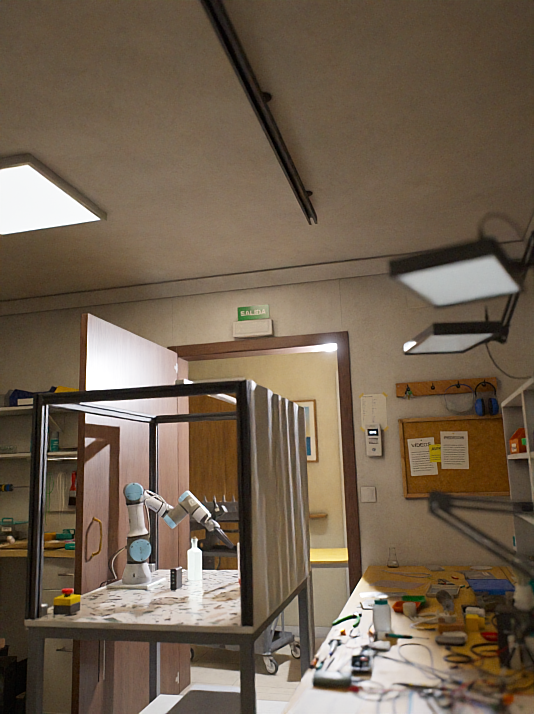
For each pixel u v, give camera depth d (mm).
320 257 3622
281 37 1768
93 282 3955
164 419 3160
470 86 2025
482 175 2654
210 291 3962
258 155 2428
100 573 2808
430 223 3164
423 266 1095
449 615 1997
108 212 2910
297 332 3775
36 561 2089
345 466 3552
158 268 3726
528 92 2067
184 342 3963
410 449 3467
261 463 2105
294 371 5112
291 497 2537
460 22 1730
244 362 5241
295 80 1966
